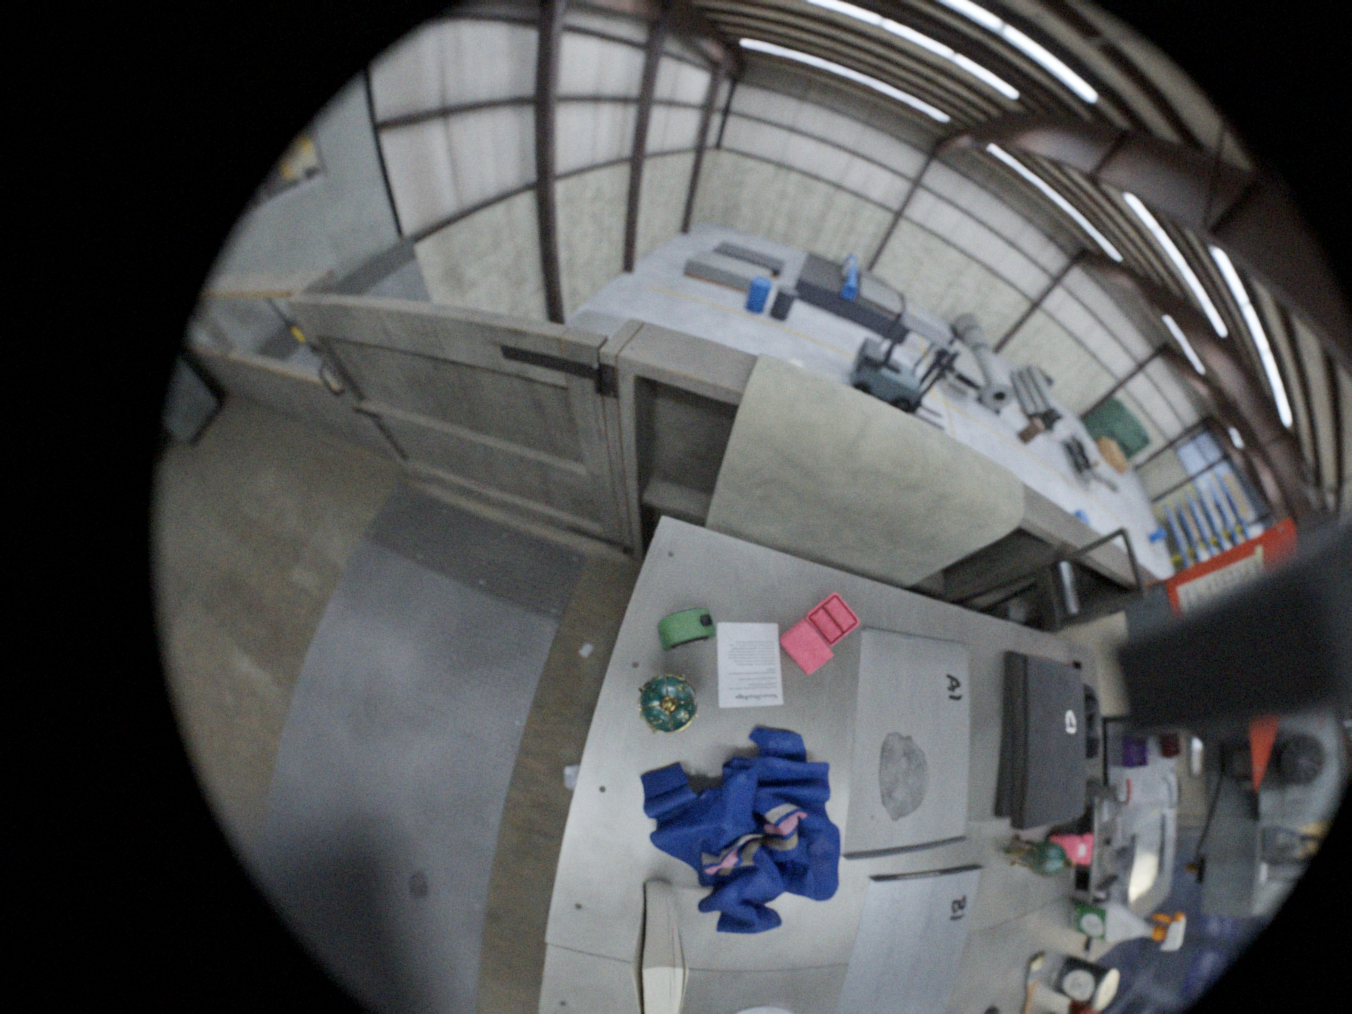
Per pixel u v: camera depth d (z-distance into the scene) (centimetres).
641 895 29.9
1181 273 398.5
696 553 53.1
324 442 108.7
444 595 112.8
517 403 76.7
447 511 126.6
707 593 51.0
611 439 78.9
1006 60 158.5
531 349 57.9
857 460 68.0
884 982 29.3
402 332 51.7
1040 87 172.5
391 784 73.1
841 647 53.6
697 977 25.7
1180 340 781.7
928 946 33.4
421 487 125.8
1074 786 47.5
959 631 62.3
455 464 109.7
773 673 48.6
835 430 64.7
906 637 57.1
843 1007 26.2
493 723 101.2
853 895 36.3
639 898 29.7
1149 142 106.3
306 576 85.1
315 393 79.8
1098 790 51.8
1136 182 137.8
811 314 926.0
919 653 57.4
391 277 210.1
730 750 42.2
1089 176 186.4
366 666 86.9
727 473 80.8
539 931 69.6
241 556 66.0
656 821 35.2
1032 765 47.2
